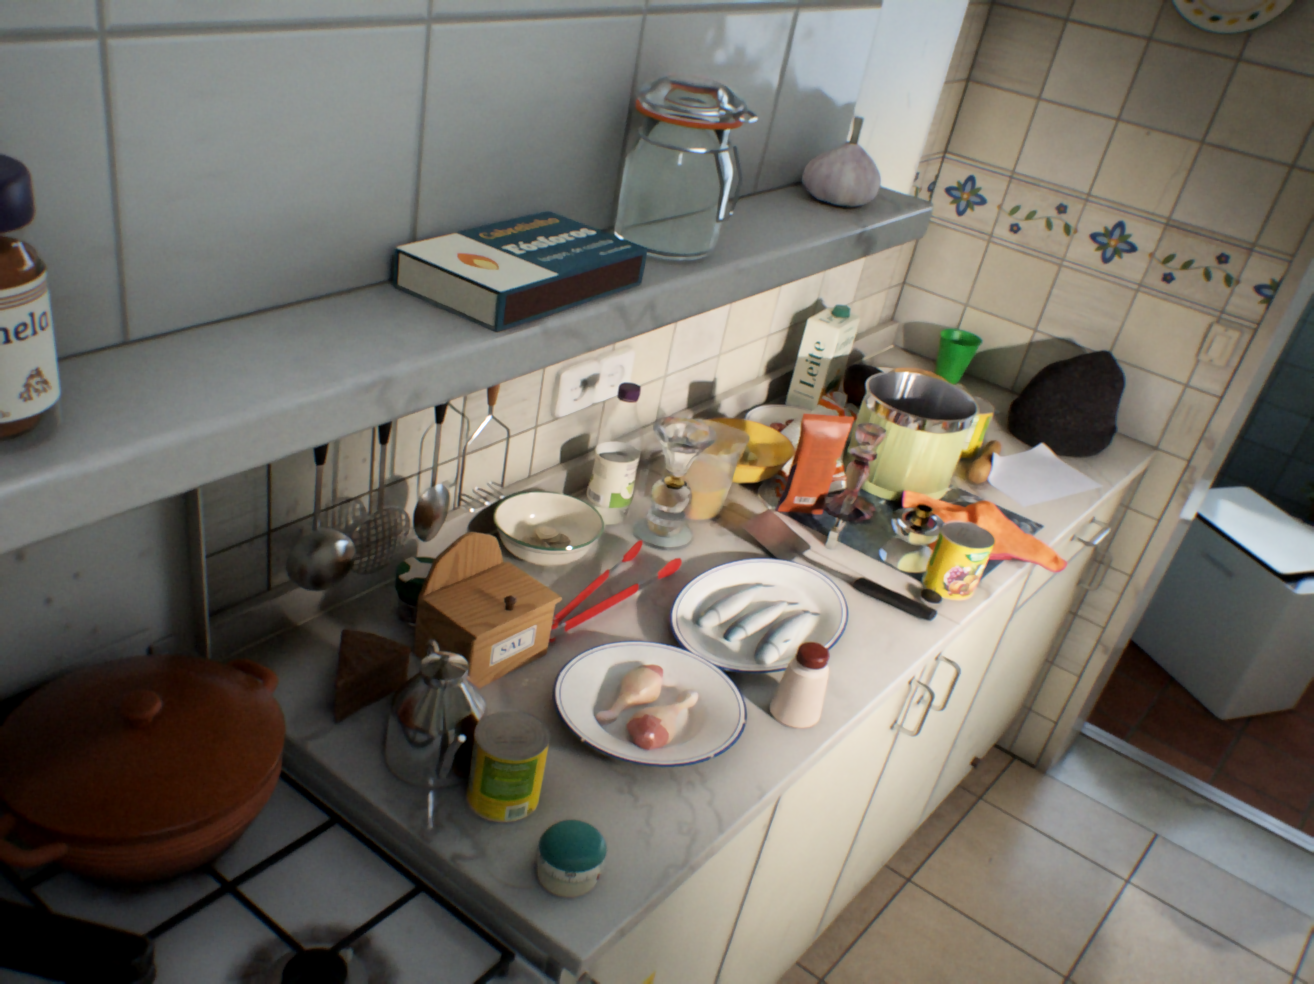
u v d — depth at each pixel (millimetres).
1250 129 2025
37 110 413
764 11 715
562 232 620
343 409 490
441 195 581
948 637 1673
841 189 796
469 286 548
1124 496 2394
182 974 1095
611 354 1772
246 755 1125
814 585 1700
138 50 430
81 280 456
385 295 568
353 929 1163
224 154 478
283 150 498
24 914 905
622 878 1215
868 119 1332
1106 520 2366
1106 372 2195
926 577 1764
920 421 1893
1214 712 3014
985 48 2243
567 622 1534
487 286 542
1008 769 2738
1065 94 2185
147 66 435
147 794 1063
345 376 490
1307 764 2914
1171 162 2119
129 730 1112
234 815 1102
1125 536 2422
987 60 2249
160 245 475
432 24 527
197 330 507
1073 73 2164
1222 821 2690
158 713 1136
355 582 1538
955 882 2417
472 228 609
